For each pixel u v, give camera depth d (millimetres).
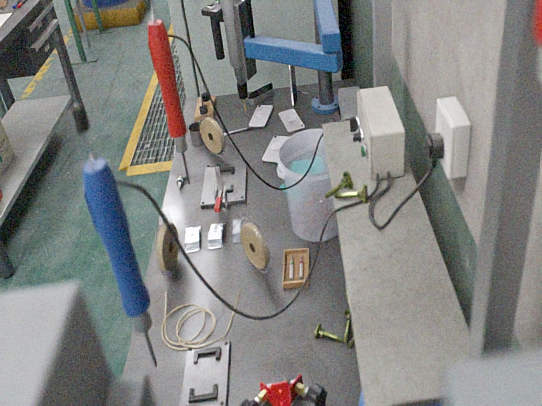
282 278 1341
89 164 637
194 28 2172
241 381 1144
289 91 2130
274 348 1202
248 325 1257
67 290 363
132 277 704
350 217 1014
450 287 866
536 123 485
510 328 612
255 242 1331
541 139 493
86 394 364
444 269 896
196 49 2214
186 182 1710
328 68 1540
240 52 1658
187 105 2102
